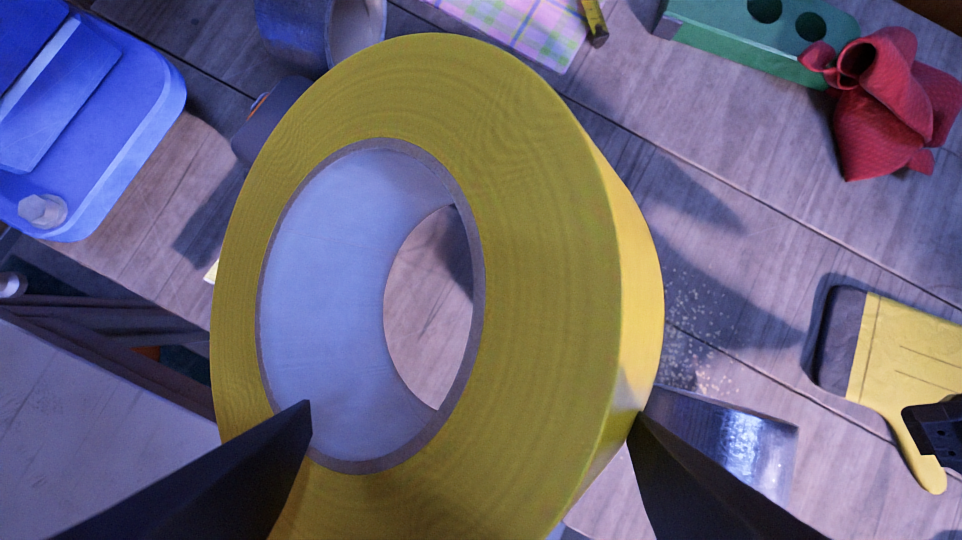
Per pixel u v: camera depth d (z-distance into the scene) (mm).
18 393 273
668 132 352
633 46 361
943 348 338
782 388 329
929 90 329
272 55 282
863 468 325
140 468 273
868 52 364
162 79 252
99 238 306
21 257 1140
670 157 350
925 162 341
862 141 342
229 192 318
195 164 319
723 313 335
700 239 342
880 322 336
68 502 267
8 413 271
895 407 328
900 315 338
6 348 277
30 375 275
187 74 328
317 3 248
